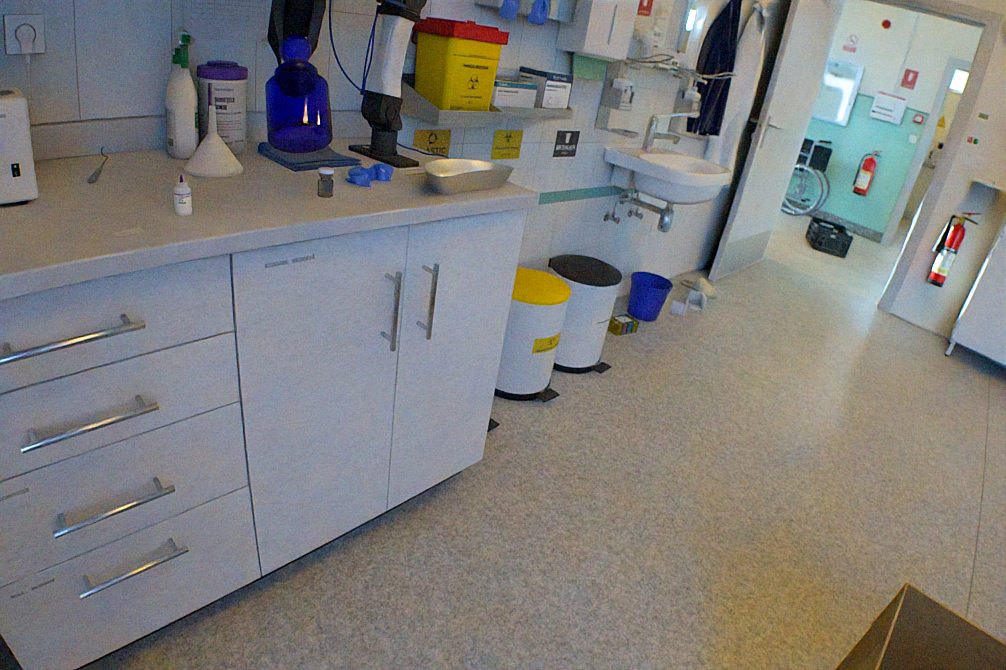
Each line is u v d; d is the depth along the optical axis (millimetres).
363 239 1018
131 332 773
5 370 655
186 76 1058
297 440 1110
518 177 2124
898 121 5505
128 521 892
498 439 1938
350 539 1464
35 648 832
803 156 6114
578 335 2313
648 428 2136
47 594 818
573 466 1876
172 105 1059
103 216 792
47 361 695
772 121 3334
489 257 1299
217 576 1099
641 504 1764
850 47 5684
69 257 660
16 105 717
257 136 1327
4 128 718
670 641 1337
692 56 2646
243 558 1134
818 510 1854
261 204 935
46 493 761
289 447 1102
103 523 856
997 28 2893
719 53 2702
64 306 686
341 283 1025
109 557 888
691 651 1317
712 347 2851
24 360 670
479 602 1363
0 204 760
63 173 947
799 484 1968
